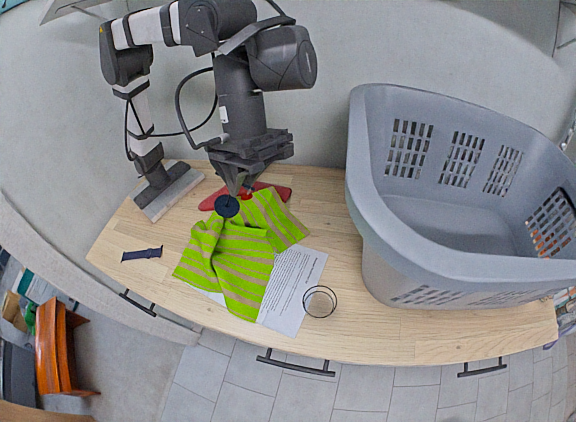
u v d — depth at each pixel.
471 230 0.382
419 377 0.792
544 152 0.241
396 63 0.331
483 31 0.201
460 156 0.358
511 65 0.217
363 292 0.338
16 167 0.194
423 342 0.262
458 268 0.101
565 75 0.131
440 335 0.263
